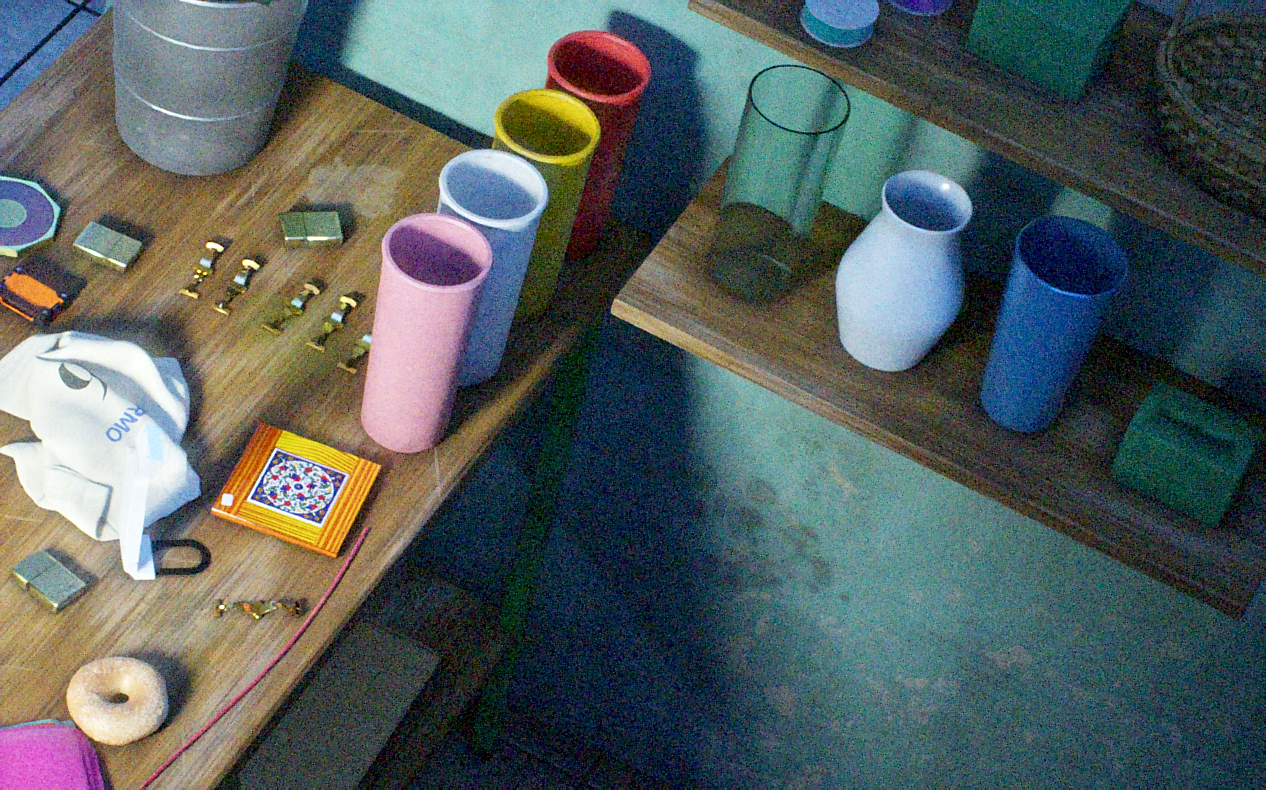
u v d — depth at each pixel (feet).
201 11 11.316
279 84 11.810
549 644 13.762
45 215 11.623
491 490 13.405
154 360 11.281
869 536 12.680
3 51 15.595
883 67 10.454
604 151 11.592
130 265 11.546
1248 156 10.078
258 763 12.697
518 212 11.254
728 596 13.173
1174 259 11.383
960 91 10.443
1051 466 11.226
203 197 11.846
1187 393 11.217
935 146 11.543
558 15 11.922
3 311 11.343
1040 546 12.348
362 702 12.962
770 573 13.007
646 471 12.984
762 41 10.519
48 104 12.014
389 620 13.296
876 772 13.370
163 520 10.879
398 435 11.167
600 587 13.449
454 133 12.438
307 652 10.633
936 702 13.015
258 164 11.998
